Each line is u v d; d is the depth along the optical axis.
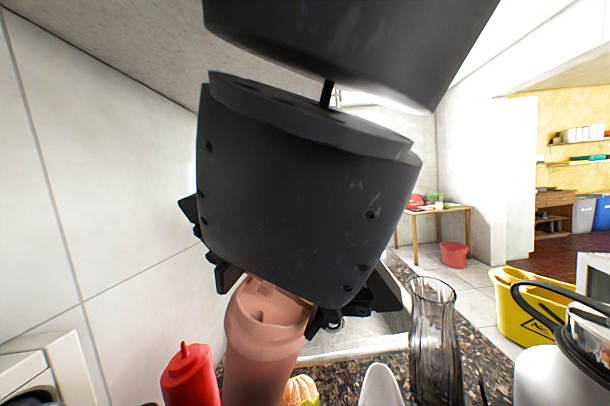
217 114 0.054
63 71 0.183
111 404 0.191
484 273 1.902
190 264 0.324
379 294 0.097
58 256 0.165
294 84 0.309
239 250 0.087
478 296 1.580
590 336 0.121
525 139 1.950
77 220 0.181
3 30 0.149
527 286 1.095
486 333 1.228
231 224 0.077
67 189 0.176
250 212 0.068
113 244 0.209
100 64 0.217
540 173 2.832
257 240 0.076
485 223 2.029
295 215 0.061
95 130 0.204
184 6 0.163
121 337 0.207
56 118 0.174
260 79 0.285
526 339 1.092
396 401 0.242
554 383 0.138
